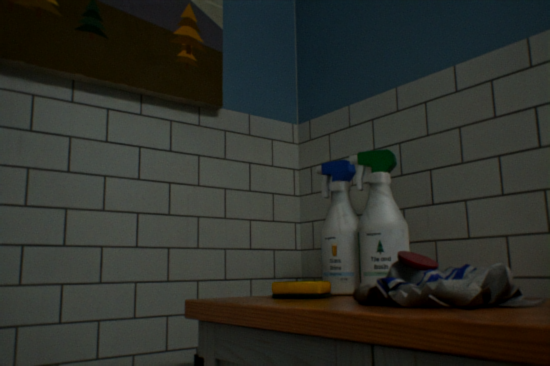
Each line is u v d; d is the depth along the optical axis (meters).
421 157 1.076
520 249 0.887
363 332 0.585
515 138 0.913
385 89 1.177
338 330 0.617
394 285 0.675
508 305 0.623
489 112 0.959
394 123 1.144
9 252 0.931
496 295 0.626
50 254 0.974
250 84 1.346
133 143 1.114
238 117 1.303
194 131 1.215
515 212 0.900
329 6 1.367
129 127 1.114
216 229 1.212
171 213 1.145
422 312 0.571
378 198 0.960
